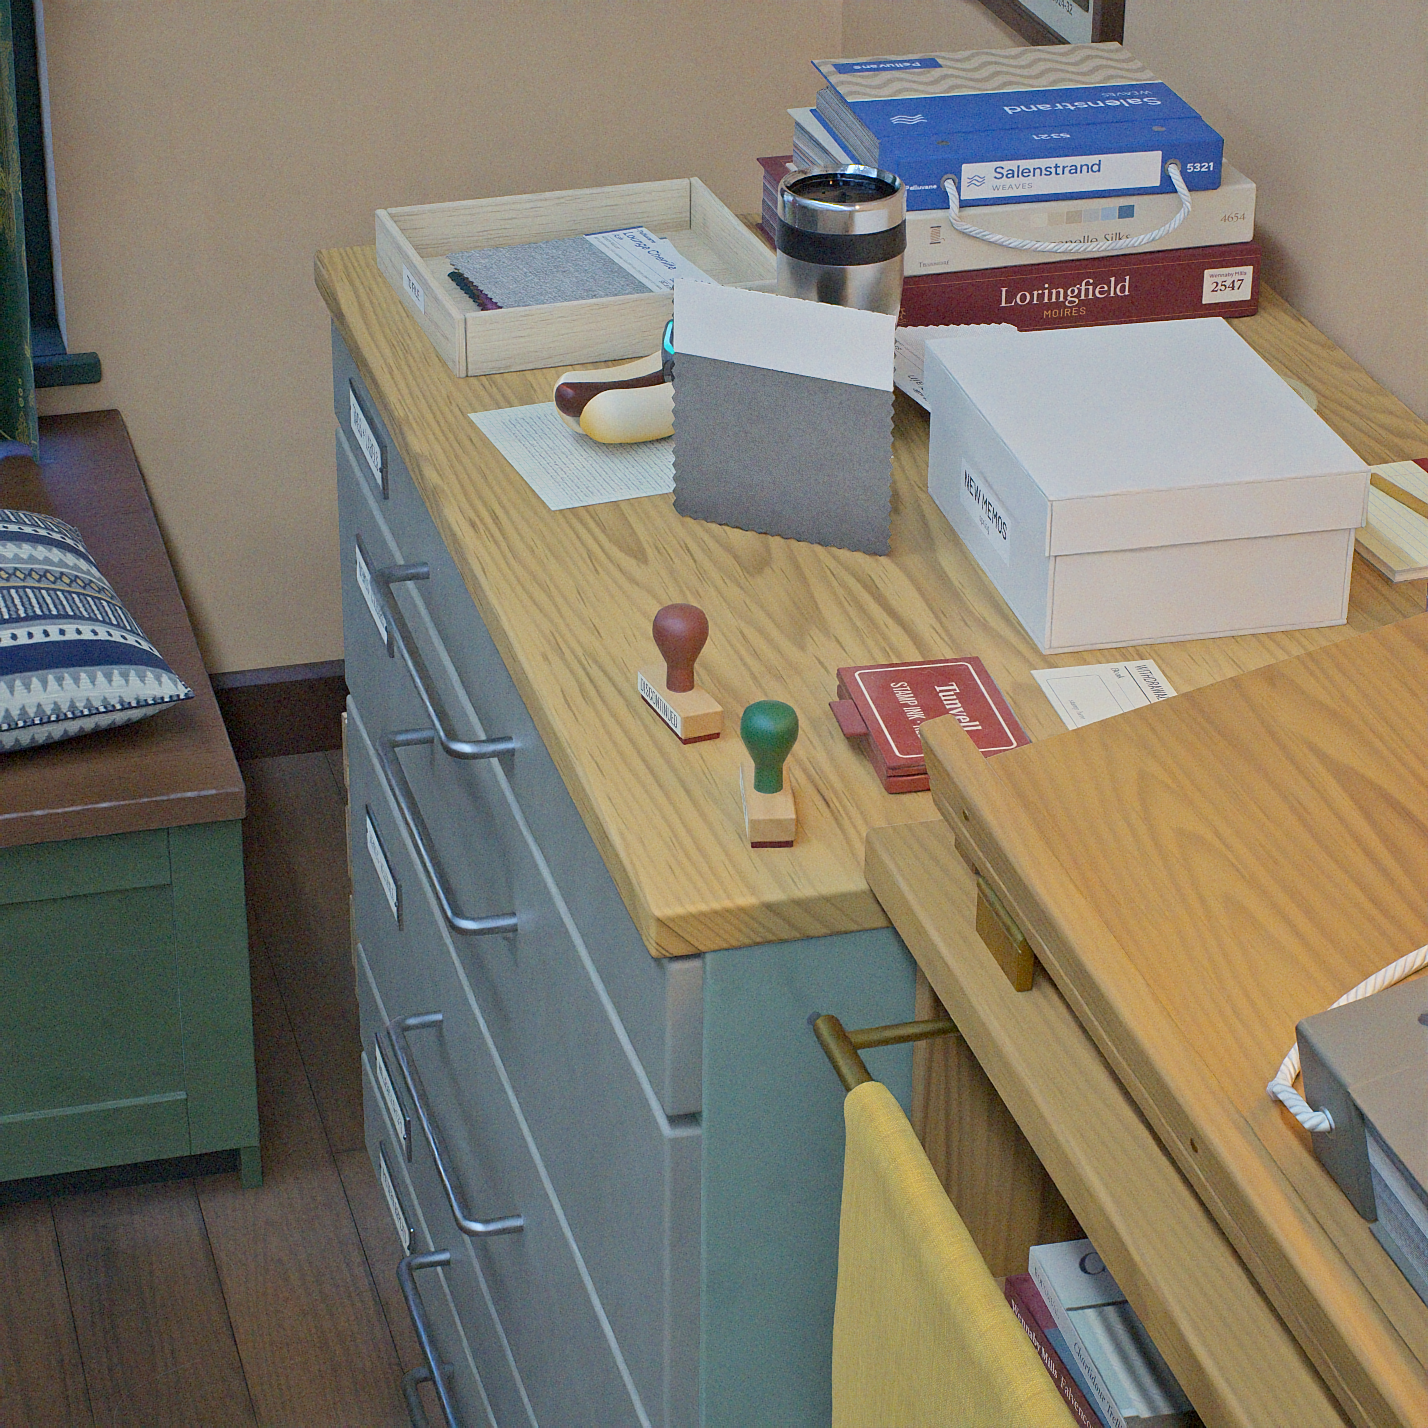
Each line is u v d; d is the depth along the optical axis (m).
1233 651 2.128
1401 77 2.454
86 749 2.980
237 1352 2.949
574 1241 2.231
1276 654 2.125
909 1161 1.658
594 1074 2.093
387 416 2.470
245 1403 2.890
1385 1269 1.432
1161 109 2.584
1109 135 2.531
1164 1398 1.828
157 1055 3.052
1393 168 2.483
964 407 2.212
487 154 3.636
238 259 3.614
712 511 2.275
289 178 3.591
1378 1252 1.441
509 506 2.300
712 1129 1.931
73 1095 3.047
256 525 3.749
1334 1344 1.375
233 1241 3.085
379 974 2.878
